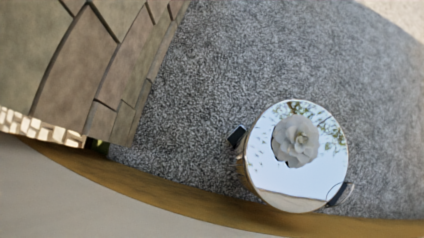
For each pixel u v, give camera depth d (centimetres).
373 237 34.4
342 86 86.8
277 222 43.5
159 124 80.0
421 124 84.4
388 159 79.0
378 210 73.1
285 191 36.7
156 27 72.9
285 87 85.3
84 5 33.5
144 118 80.4
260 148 38.7
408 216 71.7
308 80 86.6
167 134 79.2
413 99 88.0
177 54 87.5
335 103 84.5
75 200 20.7
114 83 55.2
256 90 84.5
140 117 80.4
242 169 43.4
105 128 55.1
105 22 41.3
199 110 81.8
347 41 93.8
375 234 37.6
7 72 19.0
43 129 77.2
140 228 21.2
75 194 22.7
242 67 86.8
